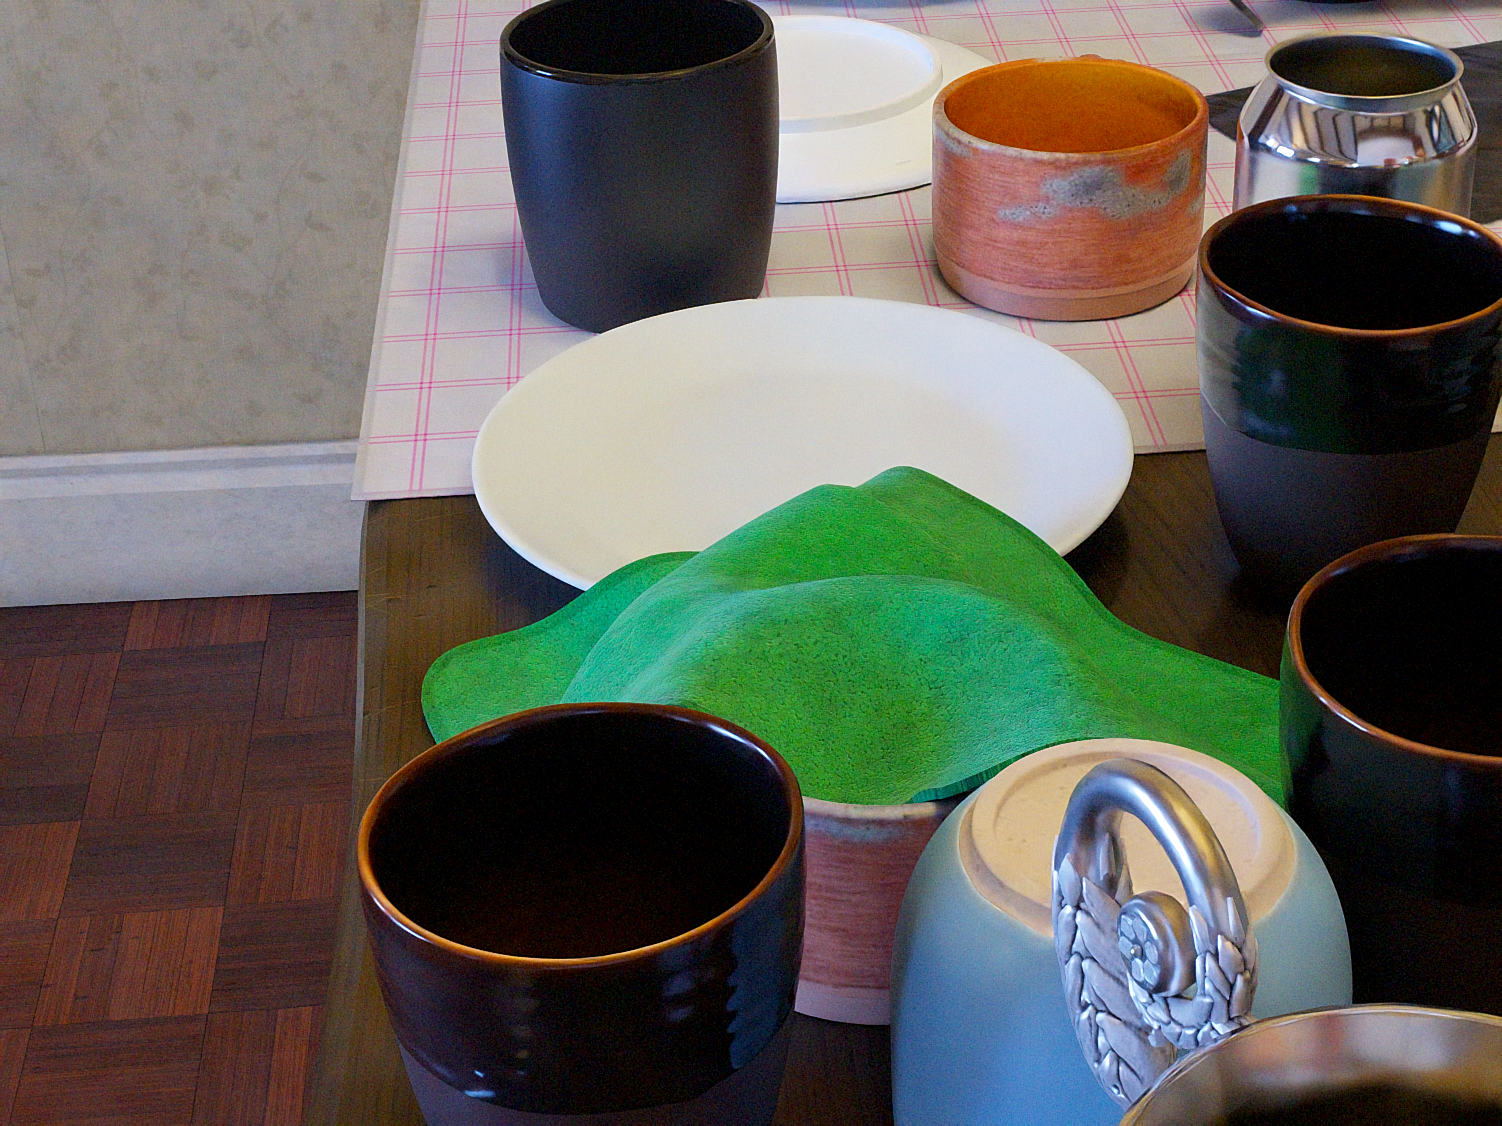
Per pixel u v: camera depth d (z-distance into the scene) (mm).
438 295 896
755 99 831
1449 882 505
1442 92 719
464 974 451
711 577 641
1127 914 430
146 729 2039
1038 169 832
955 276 875
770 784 493
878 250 915
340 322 2097
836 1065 559
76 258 2061
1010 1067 472
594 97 811
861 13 1125
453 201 965
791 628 592
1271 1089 409
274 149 2021
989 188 845
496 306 887
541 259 859
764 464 771
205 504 2158
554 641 694
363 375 2122
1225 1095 406
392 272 913
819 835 542
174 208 2043
